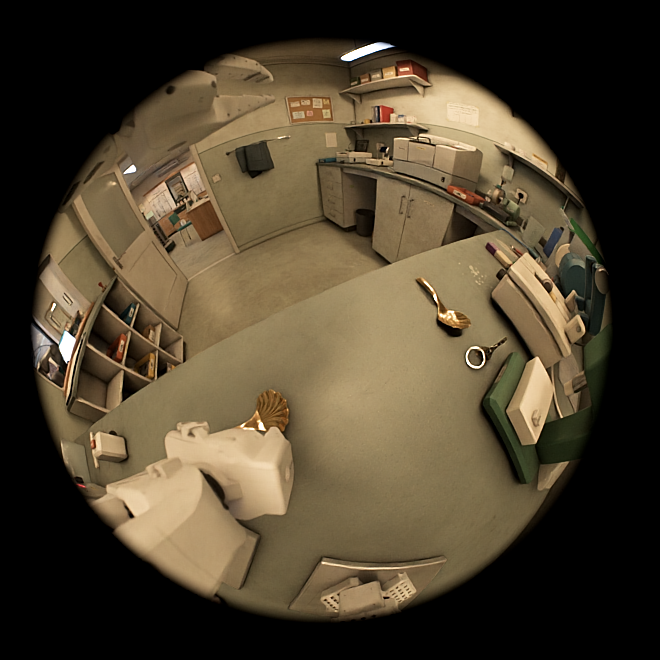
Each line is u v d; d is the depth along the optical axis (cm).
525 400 8.2
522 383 10.3
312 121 97.6
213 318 147.3
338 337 21.2
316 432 15.7
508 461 8.4
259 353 21.2
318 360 19.9
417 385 16.9
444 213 71.3
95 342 42.8
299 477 13.3
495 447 10.4
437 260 27.6
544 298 10.4
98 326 44.2
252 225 186.0
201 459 5.0
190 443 5.2
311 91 58.7
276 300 148.2
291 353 20.8
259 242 209.6
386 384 17.5
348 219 184.4
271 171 139.6
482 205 50.5
